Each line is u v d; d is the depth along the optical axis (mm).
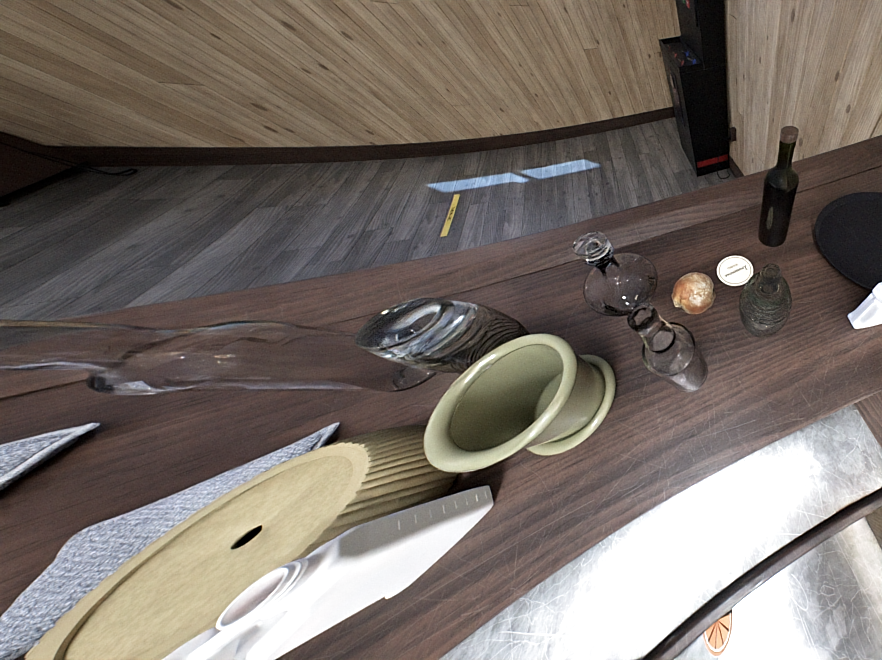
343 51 2359
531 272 635
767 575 357
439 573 375
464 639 349
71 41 2260
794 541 380
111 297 1975
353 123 2635
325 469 360
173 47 2291
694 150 2367
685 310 542
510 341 382
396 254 2124
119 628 320
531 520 388
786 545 379
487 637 364
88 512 457
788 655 516
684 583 365
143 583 332
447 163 2828
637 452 419
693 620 347
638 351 513
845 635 525
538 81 2696
